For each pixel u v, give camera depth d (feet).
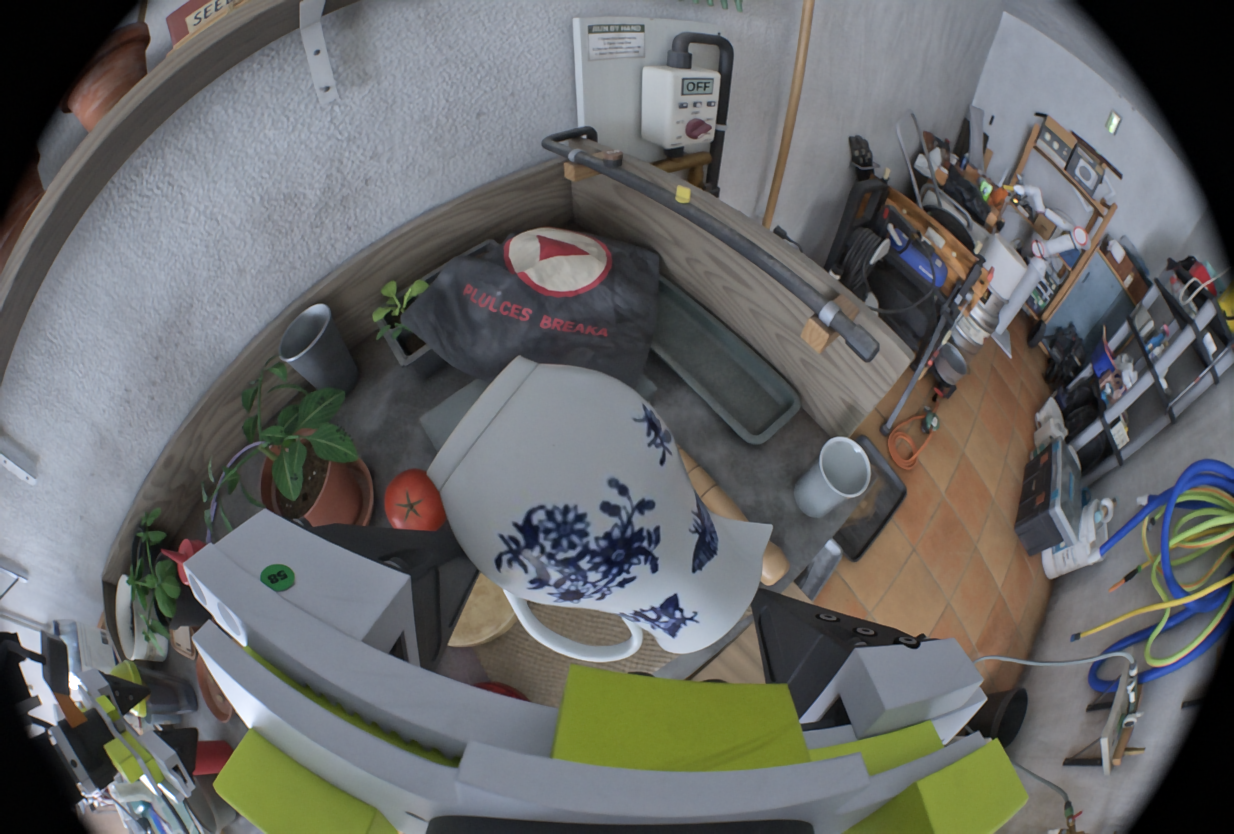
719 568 0.358
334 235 1.232
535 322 1.428
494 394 0.301
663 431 0.337
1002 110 2.563
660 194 1.101
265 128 0.578
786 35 1.328
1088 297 3.111
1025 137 2.509
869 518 4.059
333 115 0.769
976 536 3.836
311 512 0.952
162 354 0.783
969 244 3.446
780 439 1.399
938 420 4.303
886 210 2.971
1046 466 3.397
